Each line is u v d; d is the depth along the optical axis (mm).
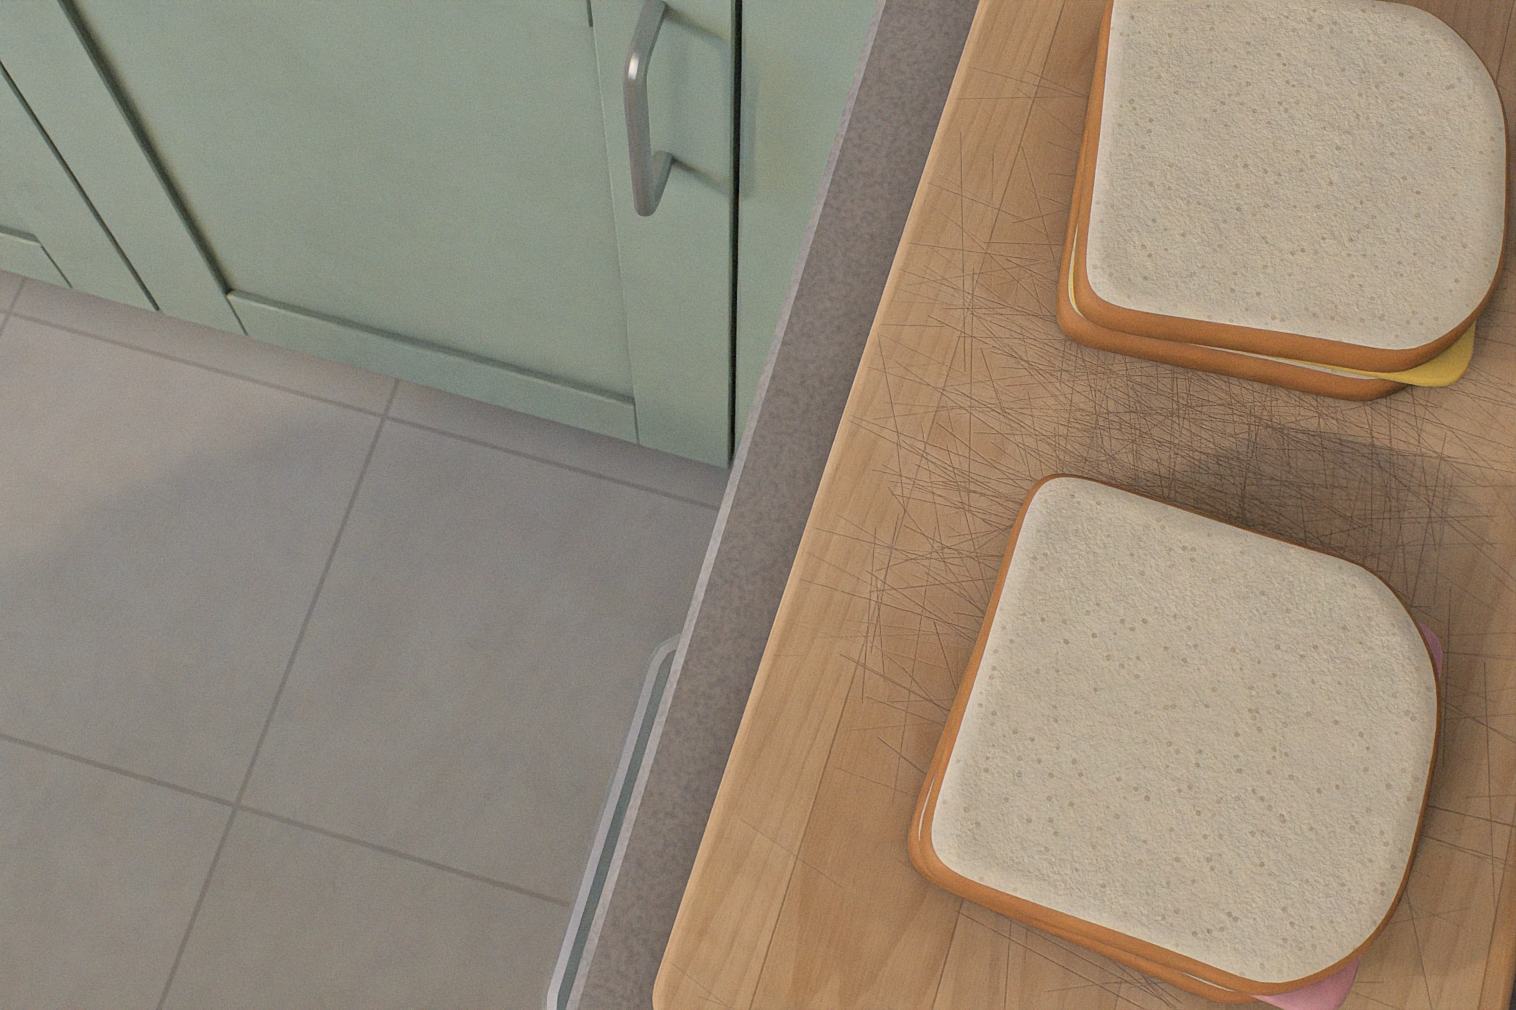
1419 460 495
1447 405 501
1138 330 484
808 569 483
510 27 885
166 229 1215
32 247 1316
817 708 471
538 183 1023
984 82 533
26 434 1496
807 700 472
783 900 455
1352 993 448
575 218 1049
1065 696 443
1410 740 440
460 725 1419
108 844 1386
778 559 507
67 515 1473
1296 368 491
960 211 519
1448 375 485
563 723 1420
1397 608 451
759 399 525
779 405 523
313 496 1480
